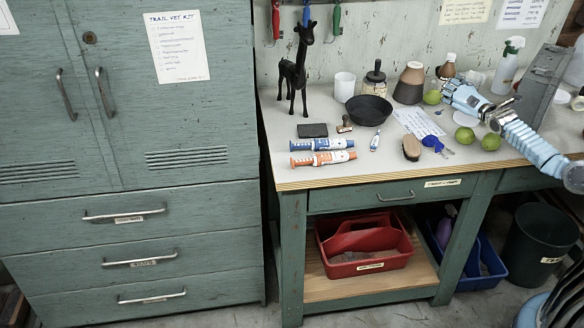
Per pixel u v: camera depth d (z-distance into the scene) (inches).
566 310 61.11
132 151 54.04
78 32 44.16
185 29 45.77
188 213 62.06
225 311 80.26
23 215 57.35
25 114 48.67
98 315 72.91
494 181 62.57
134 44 45.88
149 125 52.17
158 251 65.82
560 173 48.10
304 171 56.00
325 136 61.56
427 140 59.80
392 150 59.65
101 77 47.53
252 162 58.27
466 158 58.53
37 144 51.23
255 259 70.80
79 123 50.47
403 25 69.59
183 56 47.55
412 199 61.59
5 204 55.96
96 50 45.62
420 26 70.20
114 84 48.24
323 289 74.89
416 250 81.72
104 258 64.41
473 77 74.26
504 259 85.77
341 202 59.59
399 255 74.52
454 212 84.77
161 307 74.42
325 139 58.90
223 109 52.49
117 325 77.84
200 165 57.11
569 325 62.11
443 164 57.49
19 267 63.04
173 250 66.24
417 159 57.61
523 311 71.15
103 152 53.22
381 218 75.50
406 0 67.10
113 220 60.40
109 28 44.43
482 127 64.17
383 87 67.41
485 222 98.24
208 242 66.46
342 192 58.42
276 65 70.16
